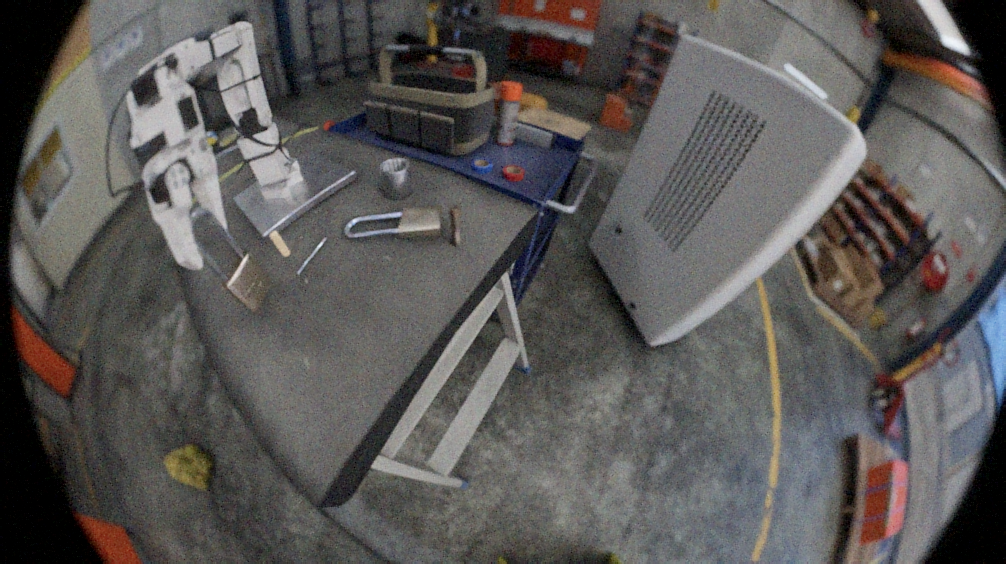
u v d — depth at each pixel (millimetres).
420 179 383
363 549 457
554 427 838
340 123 709
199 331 173
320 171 348
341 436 159
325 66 3269
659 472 741
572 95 3926
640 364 1037
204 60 81
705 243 701
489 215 354
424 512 592
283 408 158
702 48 504
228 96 159
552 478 720
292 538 392
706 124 596
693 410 911
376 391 190
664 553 521
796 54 2353
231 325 188
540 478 717
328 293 238
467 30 2633
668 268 869
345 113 2393
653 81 4253
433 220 295
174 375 538
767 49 2728
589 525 614
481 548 540
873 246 1770
